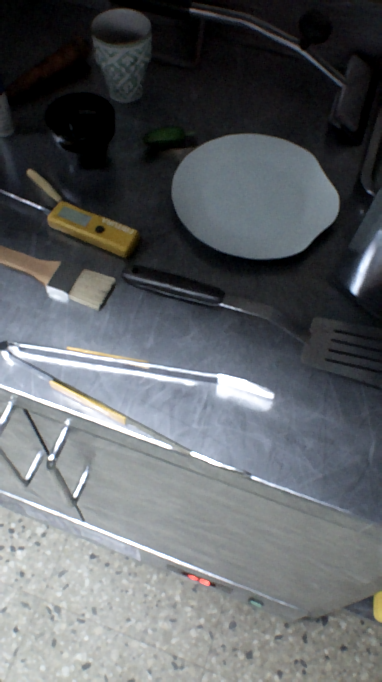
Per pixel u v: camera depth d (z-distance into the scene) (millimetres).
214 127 815
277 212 726
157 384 607
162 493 722
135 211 730
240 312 656
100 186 751
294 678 1250
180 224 721
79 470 776
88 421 587
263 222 717
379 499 551
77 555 1368
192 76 872
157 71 876
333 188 737
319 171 754
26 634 1280
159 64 885
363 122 819
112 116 746
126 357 623
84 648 1269
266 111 835
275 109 838
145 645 1275
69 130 776
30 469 836
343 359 617
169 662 1259
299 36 871
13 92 823
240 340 637
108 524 1025
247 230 709
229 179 753
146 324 645
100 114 767
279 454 571
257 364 622
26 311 650
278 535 692
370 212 580
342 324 642
